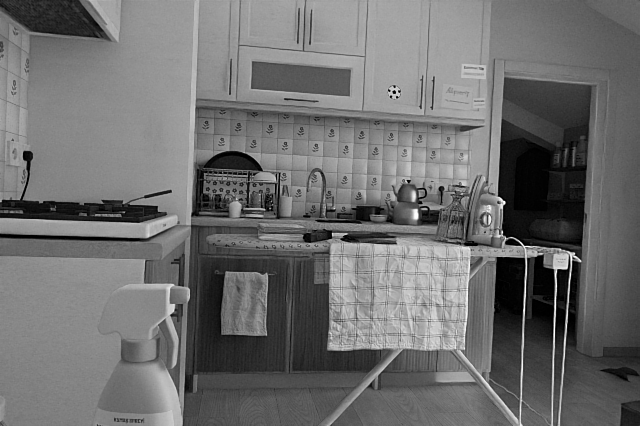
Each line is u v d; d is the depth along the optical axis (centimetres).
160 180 190.4
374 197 331.7
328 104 293.4
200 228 259.0
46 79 183.1
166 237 135.5
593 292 360.2
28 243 115.0
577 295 404.7
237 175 286.4
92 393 118.1
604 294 359.1
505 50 343.5
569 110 453.6
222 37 283.0
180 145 191.2
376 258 172.0
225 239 172.5
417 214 277.8
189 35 190.4
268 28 286.8
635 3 329.4
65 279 116.5
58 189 184.9
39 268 115.5
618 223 360.9
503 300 510.8
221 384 269.3
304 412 244.4
